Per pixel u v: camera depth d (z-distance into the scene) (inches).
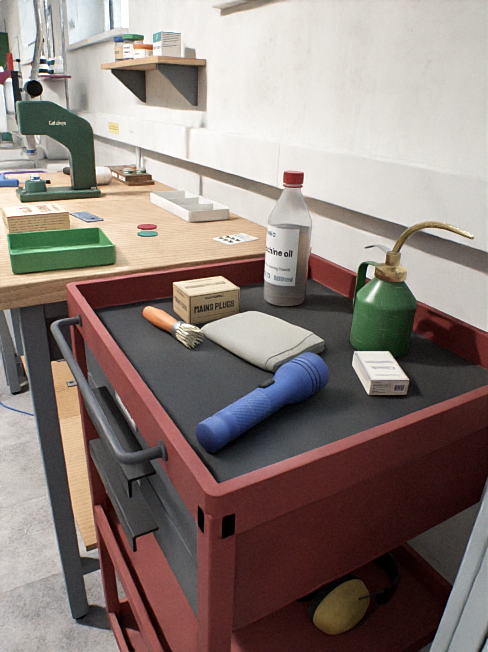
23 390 80.42
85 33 109.84
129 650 37.92
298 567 19.18
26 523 55.55
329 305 31.31
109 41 84.31
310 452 15.64
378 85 34.95
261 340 24.41
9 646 42.63
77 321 25.70
